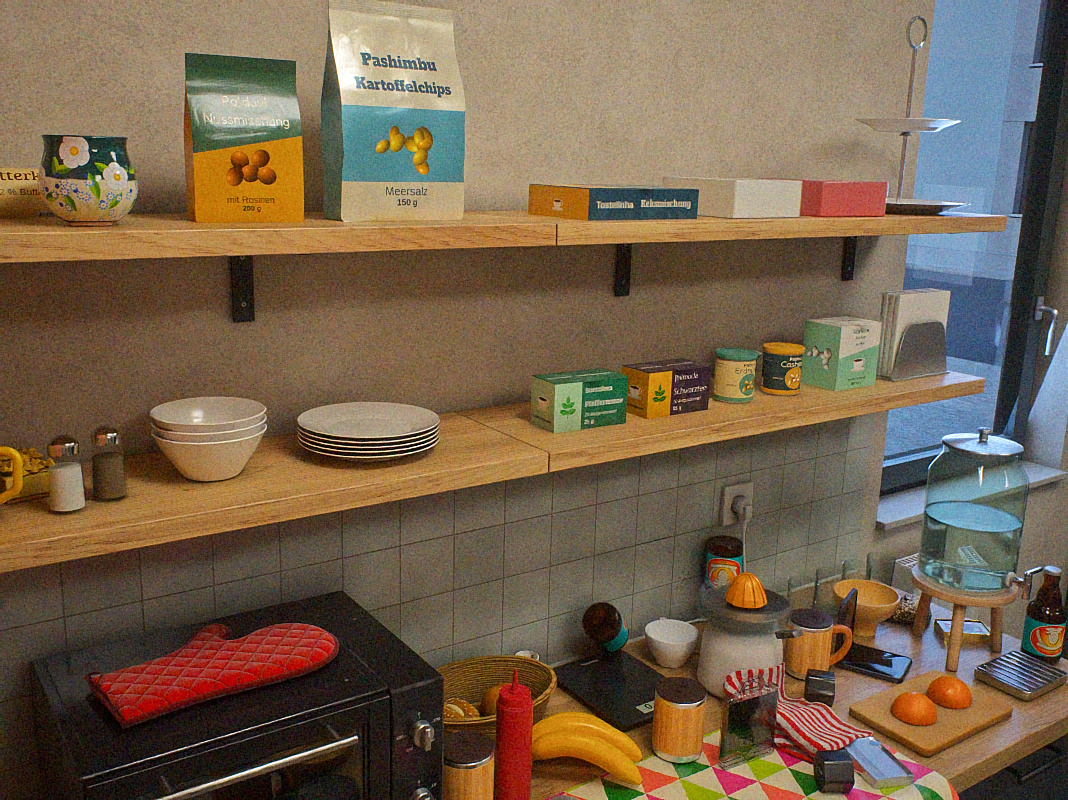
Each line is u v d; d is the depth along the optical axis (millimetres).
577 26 1649
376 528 1618
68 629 1376
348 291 1517
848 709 1778
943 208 1895
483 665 1756
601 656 1901
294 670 1294
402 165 1315
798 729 1627
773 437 2117
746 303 2004
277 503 1227
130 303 1344
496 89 1588
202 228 1122
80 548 1106
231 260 1401
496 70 1581
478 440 1500
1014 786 1810
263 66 1215
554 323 1747
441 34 1347
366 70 1271
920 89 2169
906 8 2091
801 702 1773
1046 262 2755
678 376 1670
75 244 1040
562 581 1866
